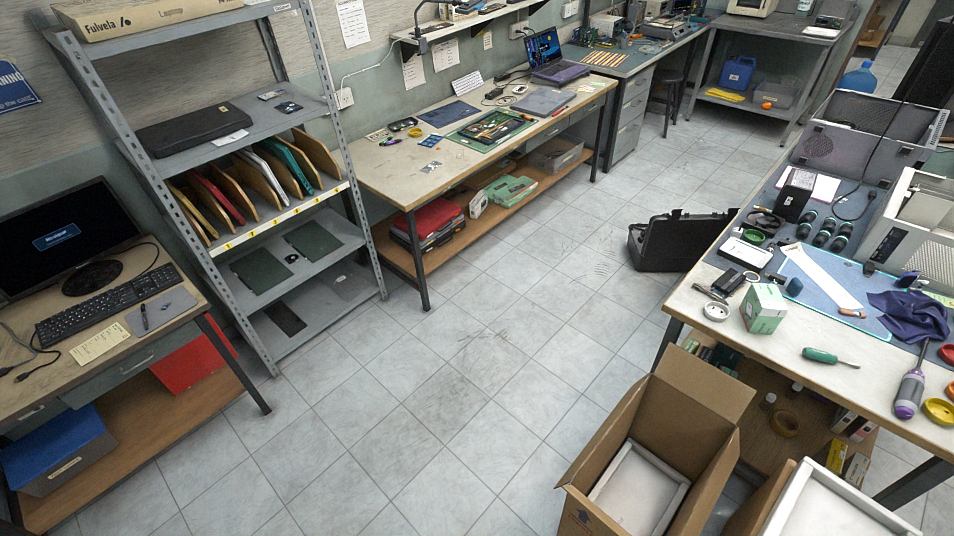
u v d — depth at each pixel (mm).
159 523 1739
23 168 1510
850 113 2104
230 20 1403
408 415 2023
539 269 2685
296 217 2378
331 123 2284
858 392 1169
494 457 1863
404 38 2224
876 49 4763
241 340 2396
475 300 2525
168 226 1884
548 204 3173
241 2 1445
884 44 5146
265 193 1866
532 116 2528
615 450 1755
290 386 2168
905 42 5065
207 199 1755
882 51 5014
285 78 1998
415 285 2421
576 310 2433
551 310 2442
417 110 2664
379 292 2610
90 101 1560
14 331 1508
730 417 1392
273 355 2164
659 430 1676
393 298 2569
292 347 2206
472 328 2377
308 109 1753
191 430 2023
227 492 1813
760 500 1311
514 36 2955
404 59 2401
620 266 2669
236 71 1856
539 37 2856
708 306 1405
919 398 1113
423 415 2020
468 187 2956
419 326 2405
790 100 3483
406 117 2603
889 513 1122
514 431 1942
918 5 4856
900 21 5012
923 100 2023
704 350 1821
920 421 1104
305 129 2143
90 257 1621
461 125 2489
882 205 1586
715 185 3243
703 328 1365
